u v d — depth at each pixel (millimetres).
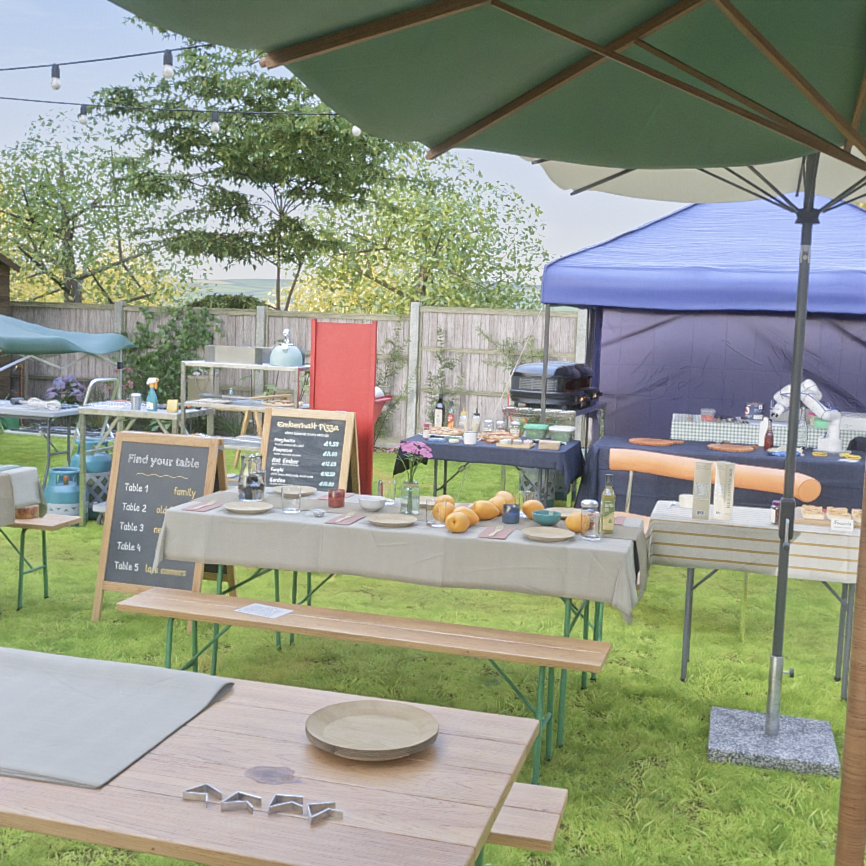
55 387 13307
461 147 2726
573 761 3842
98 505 7565
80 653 4774
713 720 4171
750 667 4950
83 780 1814
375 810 1758
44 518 5549
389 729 2060
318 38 1765
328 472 6515
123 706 2157
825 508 6886
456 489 9773
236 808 1742
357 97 1990
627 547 3894
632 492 7185
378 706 2146
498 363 12018
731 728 4094
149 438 5372
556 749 3920
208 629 5262
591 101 2362
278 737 2044
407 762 1951
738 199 4824
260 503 4410
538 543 3904
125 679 2275
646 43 2029
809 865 3167
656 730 4125
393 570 4029
